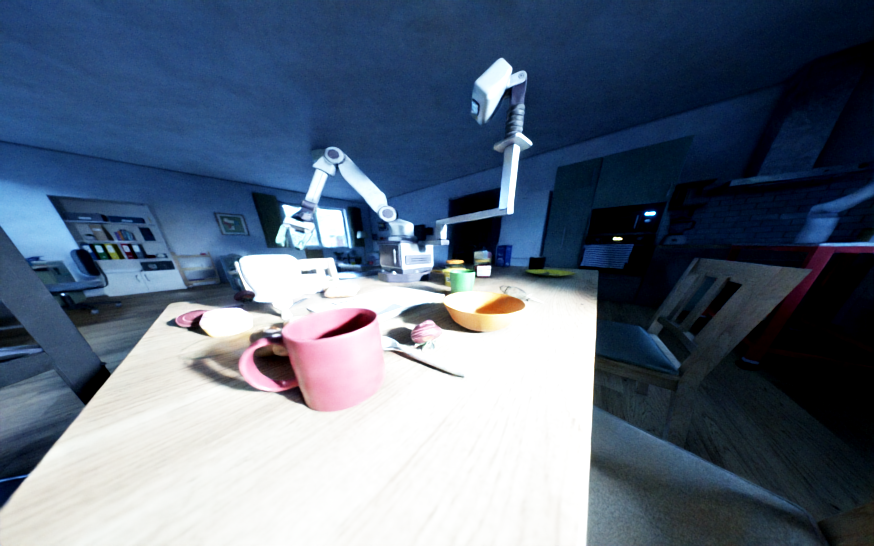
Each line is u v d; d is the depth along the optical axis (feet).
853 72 4.459
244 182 12.817
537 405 0.549
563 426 0.484
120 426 0.501
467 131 7.435
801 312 4.492
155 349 0.886
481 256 2.944
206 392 0.615
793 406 2.676
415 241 2.363
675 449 1.111
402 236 2.403
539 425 0.488
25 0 3.383
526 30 3.962
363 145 8.356
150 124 6.769
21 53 4.286
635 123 7.079
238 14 3.626
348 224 18.665
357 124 6.922
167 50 4.264
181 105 5.896
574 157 8.553
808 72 4.761
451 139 7.978
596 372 3.440
